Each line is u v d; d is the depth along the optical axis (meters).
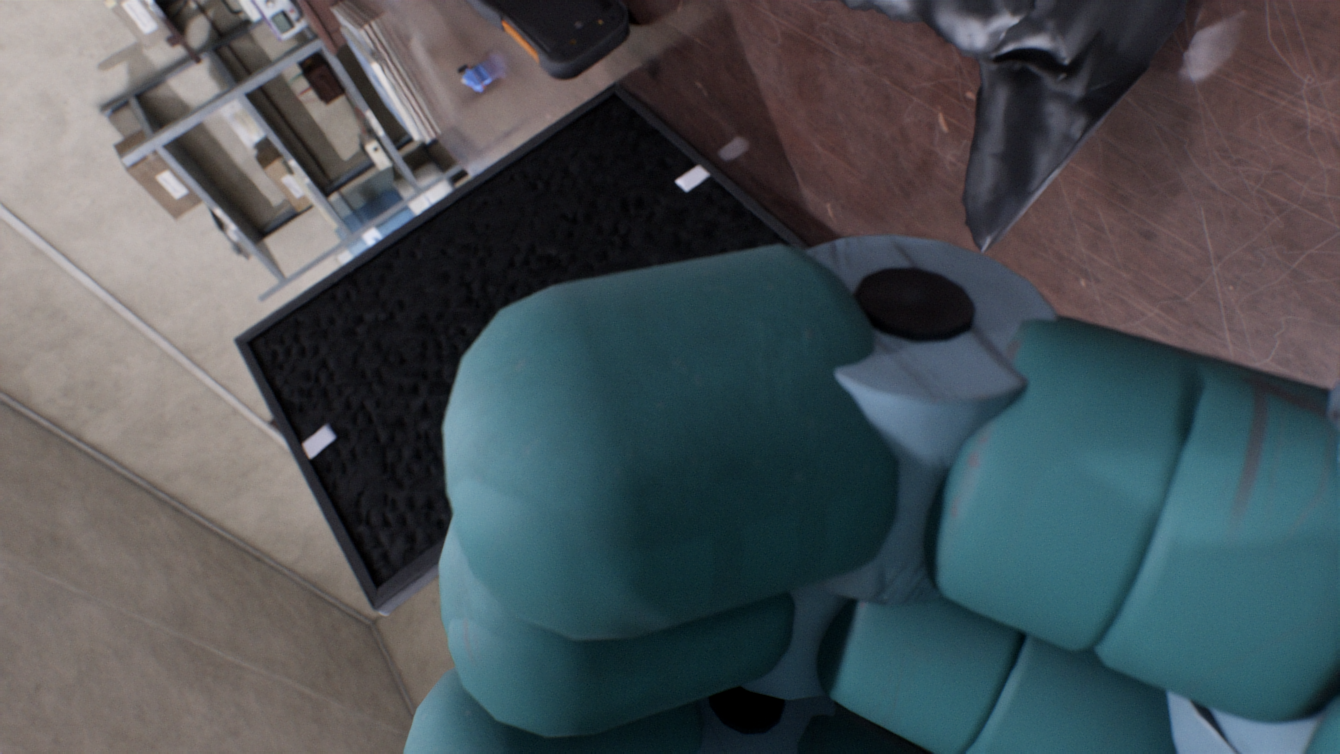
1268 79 0.243
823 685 0.066
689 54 0.557
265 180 4.152
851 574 0.053
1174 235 0.308
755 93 0.514
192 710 3.727
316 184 4.117
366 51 1.713
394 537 0.535
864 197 0.482
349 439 0.580
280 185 4.022
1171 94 0.272
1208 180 0.281
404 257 0.655
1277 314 0.291
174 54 3.604
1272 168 0.259
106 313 4.076
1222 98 0.258
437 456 0.561
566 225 0.640
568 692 0.057
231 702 4.063
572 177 0.666
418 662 6.432
